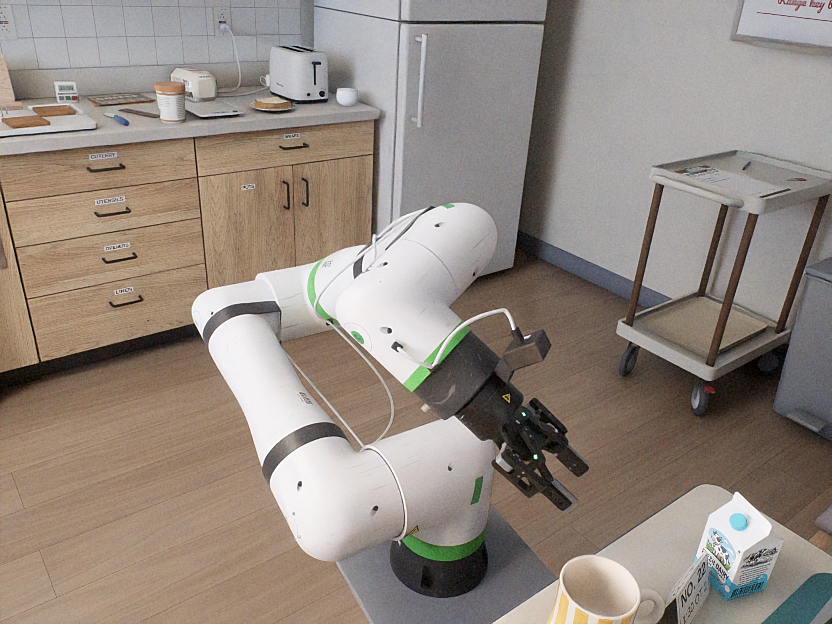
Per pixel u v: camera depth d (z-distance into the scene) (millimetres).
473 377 776
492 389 789
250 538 1861
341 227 2925
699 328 2664
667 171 2332
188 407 2365
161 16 2721
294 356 2700
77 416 2284
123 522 1884
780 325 2677
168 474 2064
